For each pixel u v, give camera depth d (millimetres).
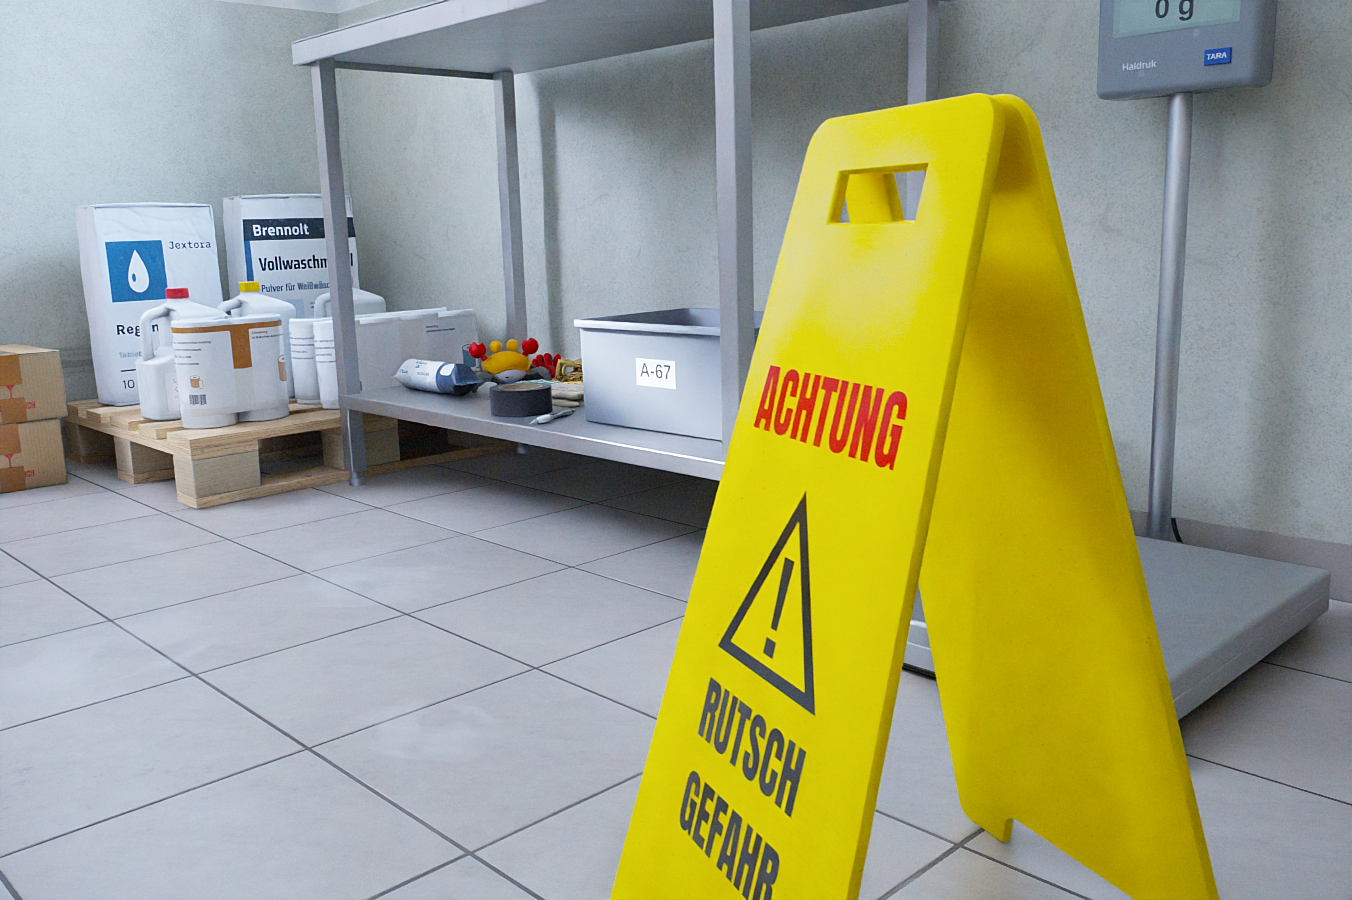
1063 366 709
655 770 890
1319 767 1135
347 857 1023
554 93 2661
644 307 2552
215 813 1107
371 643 1550
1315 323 1582
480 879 982
